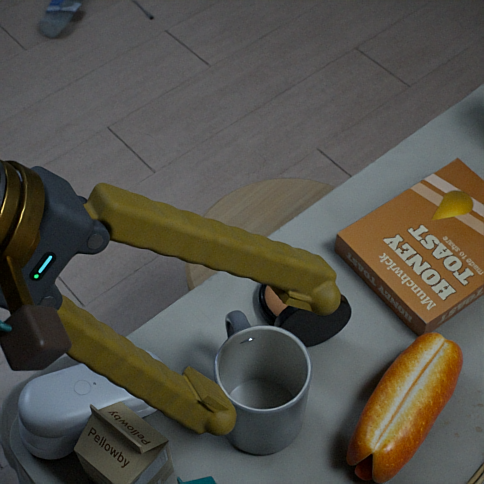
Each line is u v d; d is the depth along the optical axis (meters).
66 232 0.439
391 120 1.949
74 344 0.501
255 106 1.980
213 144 1.913
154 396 0.559
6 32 2.157
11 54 2.106
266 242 0.546
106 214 0.461
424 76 2.034
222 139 1.921
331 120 1.951
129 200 0.473
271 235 0.870
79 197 0.480
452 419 0.749
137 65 2.070
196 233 0.497
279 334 0.699
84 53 2.100
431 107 1.972
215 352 0.793
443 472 0.720
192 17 2.172
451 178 0.872
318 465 0.727
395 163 0.924
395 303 0.802
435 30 2.133
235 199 1.244
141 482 0.670
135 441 0.629
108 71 2.059
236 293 0.830
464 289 0.793
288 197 1.244
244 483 0.719
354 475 0.721
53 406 0.693
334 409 0.757
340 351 0.791
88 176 1.865
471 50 2.088
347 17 2.164
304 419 0.752
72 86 2.032
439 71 2.044
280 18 2.164
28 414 0.687
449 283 0.797
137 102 1.995
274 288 0.574
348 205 0.891
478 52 2.084
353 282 0.835
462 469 0.722
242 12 2.181
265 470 0.725
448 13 2.173
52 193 0.440
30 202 0.423
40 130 1.949
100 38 2.132
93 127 1.951
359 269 0.830
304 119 1.954
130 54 2.094
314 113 1.965
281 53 2.086
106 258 1.737
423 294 0.790
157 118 1.963
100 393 0.710
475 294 0.804
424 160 0.926
